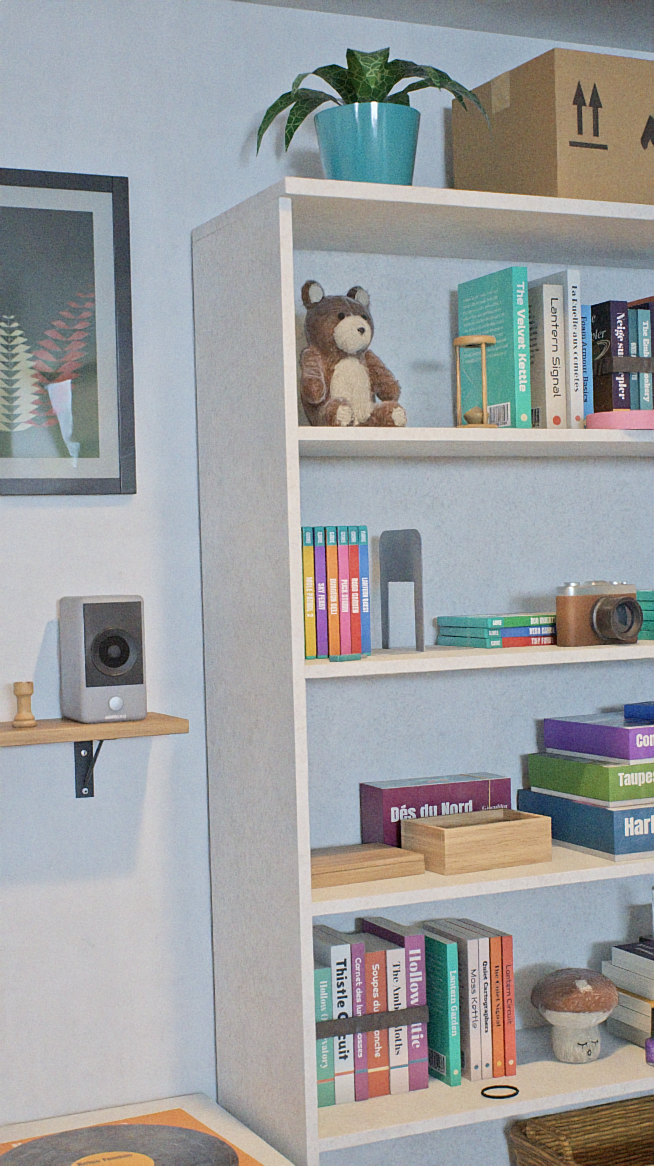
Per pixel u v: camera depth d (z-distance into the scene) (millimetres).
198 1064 2265
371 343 2350
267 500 2034
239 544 2123
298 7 2317
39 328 2156
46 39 2174
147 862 2234
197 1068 2264
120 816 2218
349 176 2105
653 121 2207
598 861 2222
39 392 2157
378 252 2345
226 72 2279
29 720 2062
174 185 2248
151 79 2234
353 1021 2142
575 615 2229
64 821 2186
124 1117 2158
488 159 2285
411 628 2378
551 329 2258
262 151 2302
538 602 2467
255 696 2090
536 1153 2336
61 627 2146
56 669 2181
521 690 2455
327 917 2323
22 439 2149
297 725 1983
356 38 2362
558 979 2283
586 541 2502
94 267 2185
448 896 2083
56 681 2181
